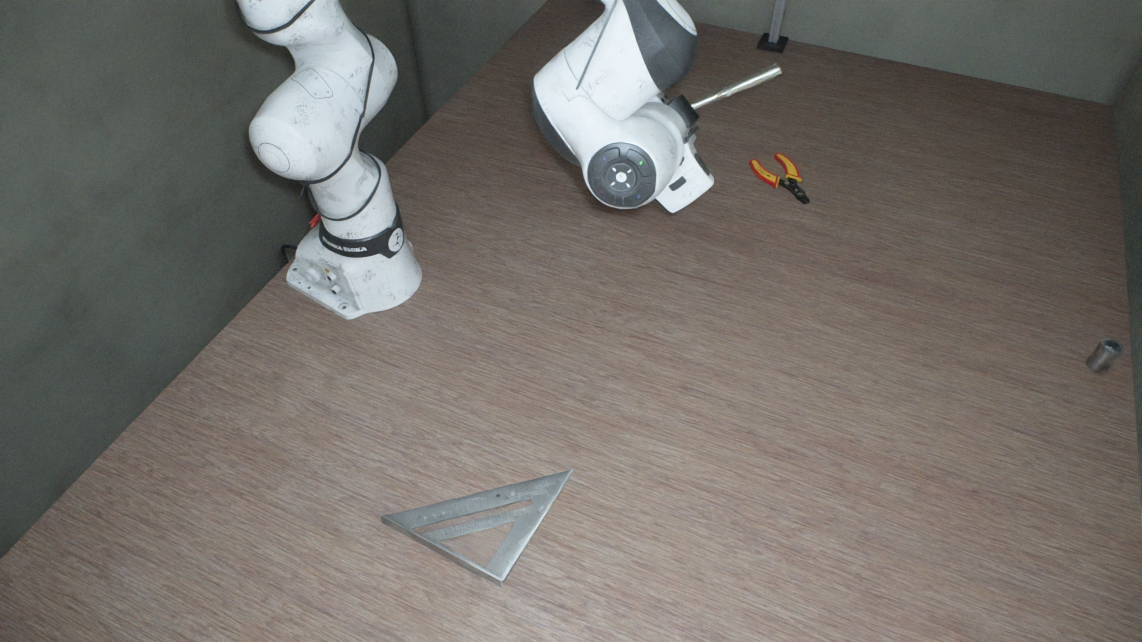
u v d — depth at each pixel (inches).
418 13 103.07
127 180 69.22
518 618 34.52
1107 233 51.36
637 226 52.36
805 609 34.61
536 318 46.79
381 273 45.89
